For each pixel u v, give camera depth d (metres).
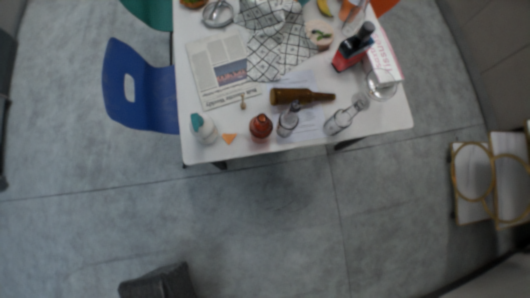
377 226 1.448
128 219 1.447
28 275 1.334
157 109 1.097
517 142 1.106
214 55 0.857
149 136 1.555
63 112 1.588
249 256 1.414
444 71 1.679
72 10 1.786
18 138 1.546
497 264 1.283
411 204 1.474
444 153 1.544
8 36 1.566
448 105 1.620
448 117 1.600
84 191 1.476
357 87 0.843
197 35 0.881
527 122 0.849
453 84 1.658
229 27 0.888
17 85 1.640
